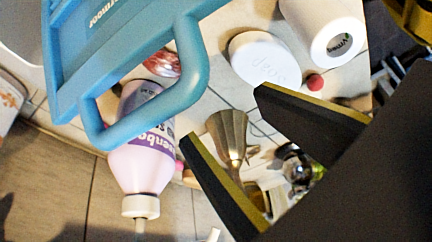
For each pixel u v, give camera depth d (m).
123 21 0.128
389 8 0.696
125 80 0.212
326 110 0.068
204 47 0.104
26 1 0.173
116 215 0.275
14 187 0.163
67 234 0.193
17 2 0.161
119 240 0.254
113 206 0.280
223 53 0.219
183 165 0.369
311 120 0.070
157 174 0.167
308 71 0.268
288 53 0.206
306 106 0.074
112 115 0.246
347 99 0.342
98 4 0.139
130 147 0.158
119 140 0.111
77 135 0.259
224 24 0.194
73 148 0.266
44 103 0.202
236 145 0.264
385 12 1.311
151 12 0.108
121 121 0.110
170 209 0.384
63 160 0.242
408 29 0.648
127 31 0.112
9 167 0.168
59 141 0.249
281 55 0.204
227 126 0.277
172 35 0.113
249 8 0.188
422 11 0.520
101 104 0.228
